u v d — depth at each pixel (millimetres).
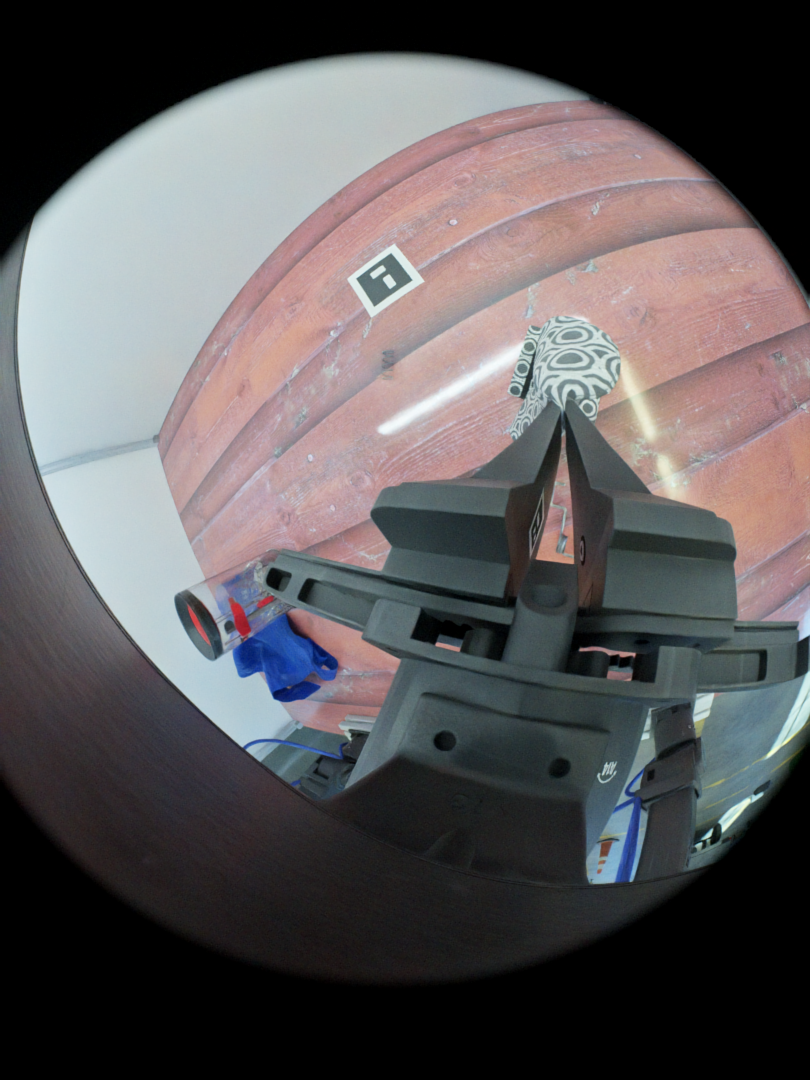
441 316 285
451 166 188
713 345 142
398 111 104
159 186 99
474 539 58
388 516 63
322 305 345
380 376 341
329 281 328
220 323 452
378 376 342
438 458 338
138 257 194
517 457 76
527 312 242
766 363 97
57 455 405
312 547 475
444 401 316
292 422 425
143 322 324
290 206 263
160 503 686
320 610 82
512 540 59
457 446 324
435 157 186
